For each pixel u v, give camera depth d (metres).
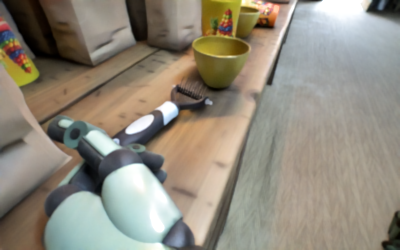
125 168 0.082
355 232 0.950
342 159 1.287
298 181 1.148
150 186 0.079
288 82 2.017
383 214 1.024
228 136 0.284
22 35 0.449
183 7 0.459
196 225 0.191
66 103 0.324
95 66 0.424
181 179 0.228
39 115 0.298
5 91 0.175
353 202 1.065
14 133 0.187
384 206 1.057
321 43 2.960
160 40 0.498
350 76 2.187
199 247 0.071
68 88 0.356
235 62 0.326
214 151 0.262
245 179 1.142
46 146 0.216
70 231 0.069
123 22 0.462
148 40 0.516
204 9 0.393
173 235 0.070
